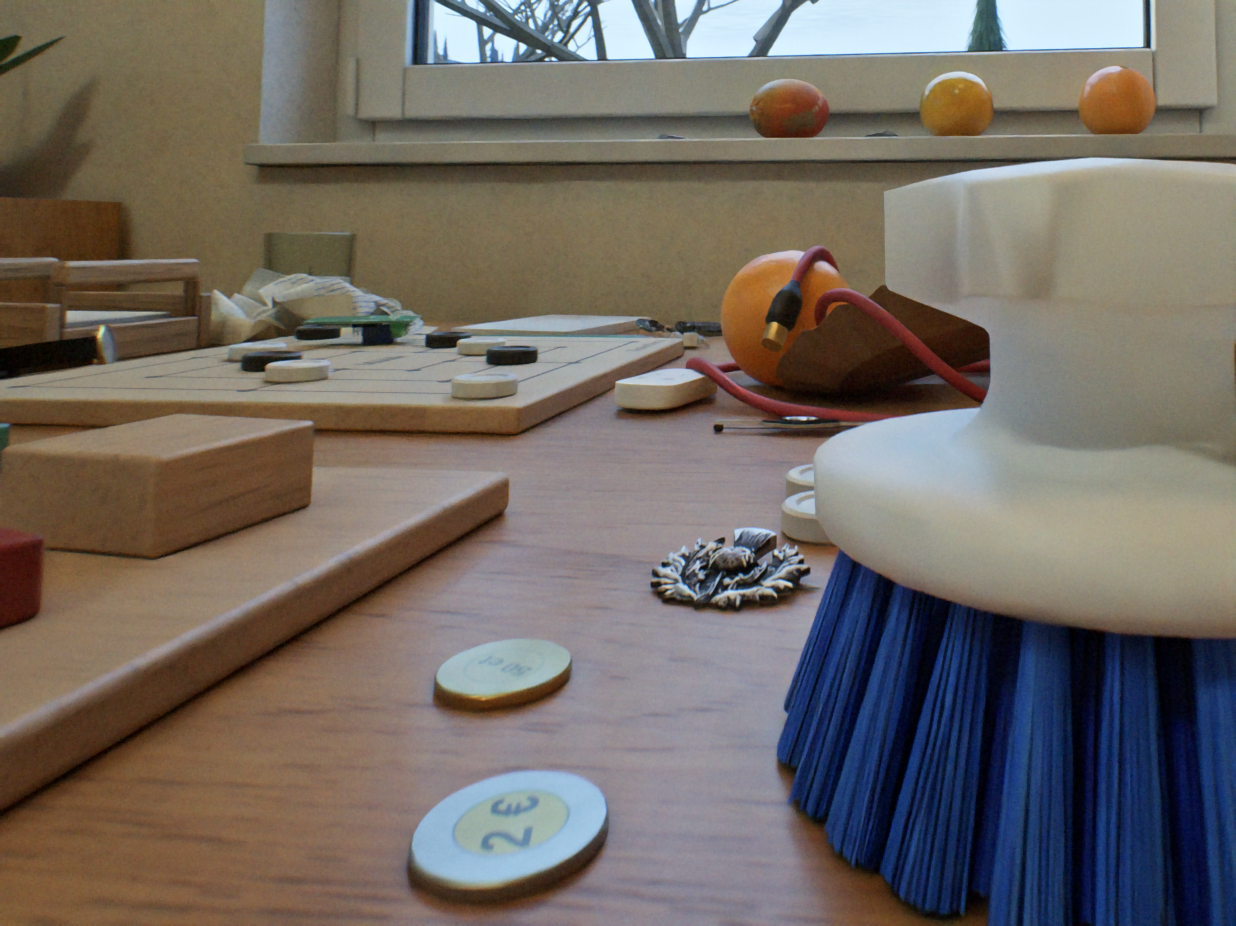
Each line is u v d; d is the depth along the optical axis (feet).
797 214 3.254
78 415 1.368
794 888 0.401
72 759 0.482
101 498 0.699
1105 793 0.372
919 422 0.603
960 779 0.396
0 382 1.516
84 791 0.469
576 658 0.620
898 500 0.440
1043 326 0.469
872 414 1.377
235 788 0.472
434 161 3.368
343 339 2.177
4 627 0.568
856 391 1.663
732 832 0.439
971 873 0.398
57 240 3.304
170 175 3.600
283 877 0.407
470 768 0.491
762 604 0.713
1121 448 0.462
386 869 0.412
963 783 0.395
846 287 1.757
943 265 0.488
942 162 3.197
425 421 1.331
